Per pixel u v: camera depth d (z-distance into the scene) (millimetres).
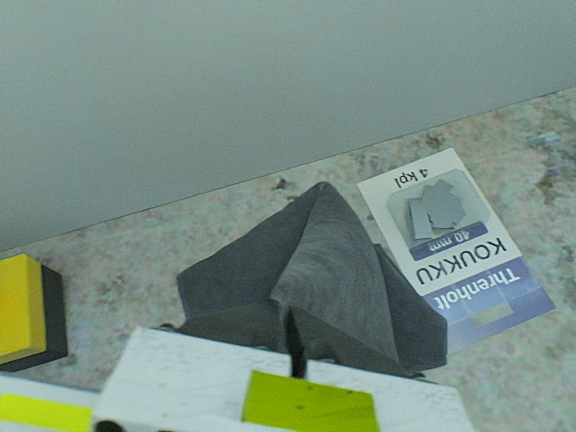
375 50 300
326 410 97
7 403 104
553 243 359
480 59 340
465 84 364
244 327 148
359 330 272
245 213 391
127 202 380
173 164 351
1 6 206
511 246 360
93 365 349
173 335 124
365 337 280
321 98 329
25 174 313
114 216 395
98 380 344
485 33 315
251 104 313
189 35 248
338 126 367
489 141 400
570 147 392
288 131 354
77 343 357
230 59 272
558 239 360
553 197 375
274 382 101
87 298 371
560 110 407
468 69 347
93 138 300
